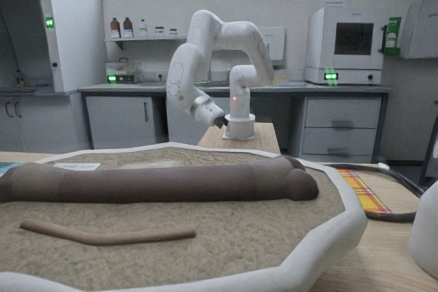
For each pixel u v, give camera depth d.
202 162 0.445
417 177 2.323
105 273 0.212
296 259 0.220
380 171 0.656
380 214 0.470
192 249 0.244
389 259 0.379
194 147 0.514
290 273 0.205
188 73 0.637
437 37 2.085
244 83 0.924
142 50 2.552
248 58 2.456
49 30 1.845
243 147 0.883
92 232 0.264
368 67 1.874
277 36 2.248
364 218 0.289
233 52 2.456
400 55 2.252
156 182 0.322
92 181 0.324
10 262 0.225
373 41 1.816
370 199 0.547
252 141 0.947
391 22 2.201
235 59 2.473
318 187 0.354
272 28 2.235
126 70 2.306
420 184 2.162
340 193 0.333
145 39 2.304
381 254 0.389
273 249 0.239
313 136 1.990
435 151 0.362
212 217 0.290
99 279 0.205
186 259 0.232
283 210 0.301
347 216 0.279
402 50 2.222
